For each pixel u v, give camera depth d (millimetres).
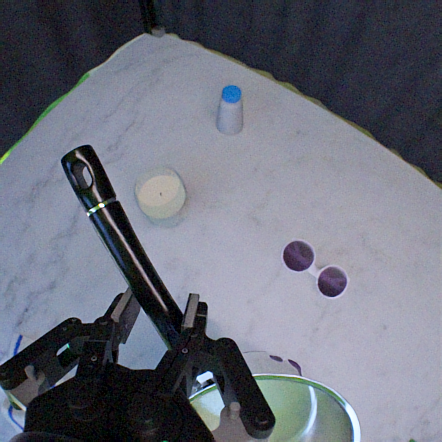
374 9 377
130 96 648
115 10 607
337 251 531
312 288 507
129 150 594
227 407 113
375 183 584
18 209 543
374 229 548
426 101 453
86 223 537
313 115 640
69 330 137
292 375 189
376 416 424
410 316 488
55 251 516
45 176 571
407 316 488
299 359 464
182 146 599
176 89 656
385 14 373
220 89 658
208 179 574
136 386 112
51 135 609
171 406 104
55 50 539
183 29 689
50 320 471
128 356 458
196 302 178
